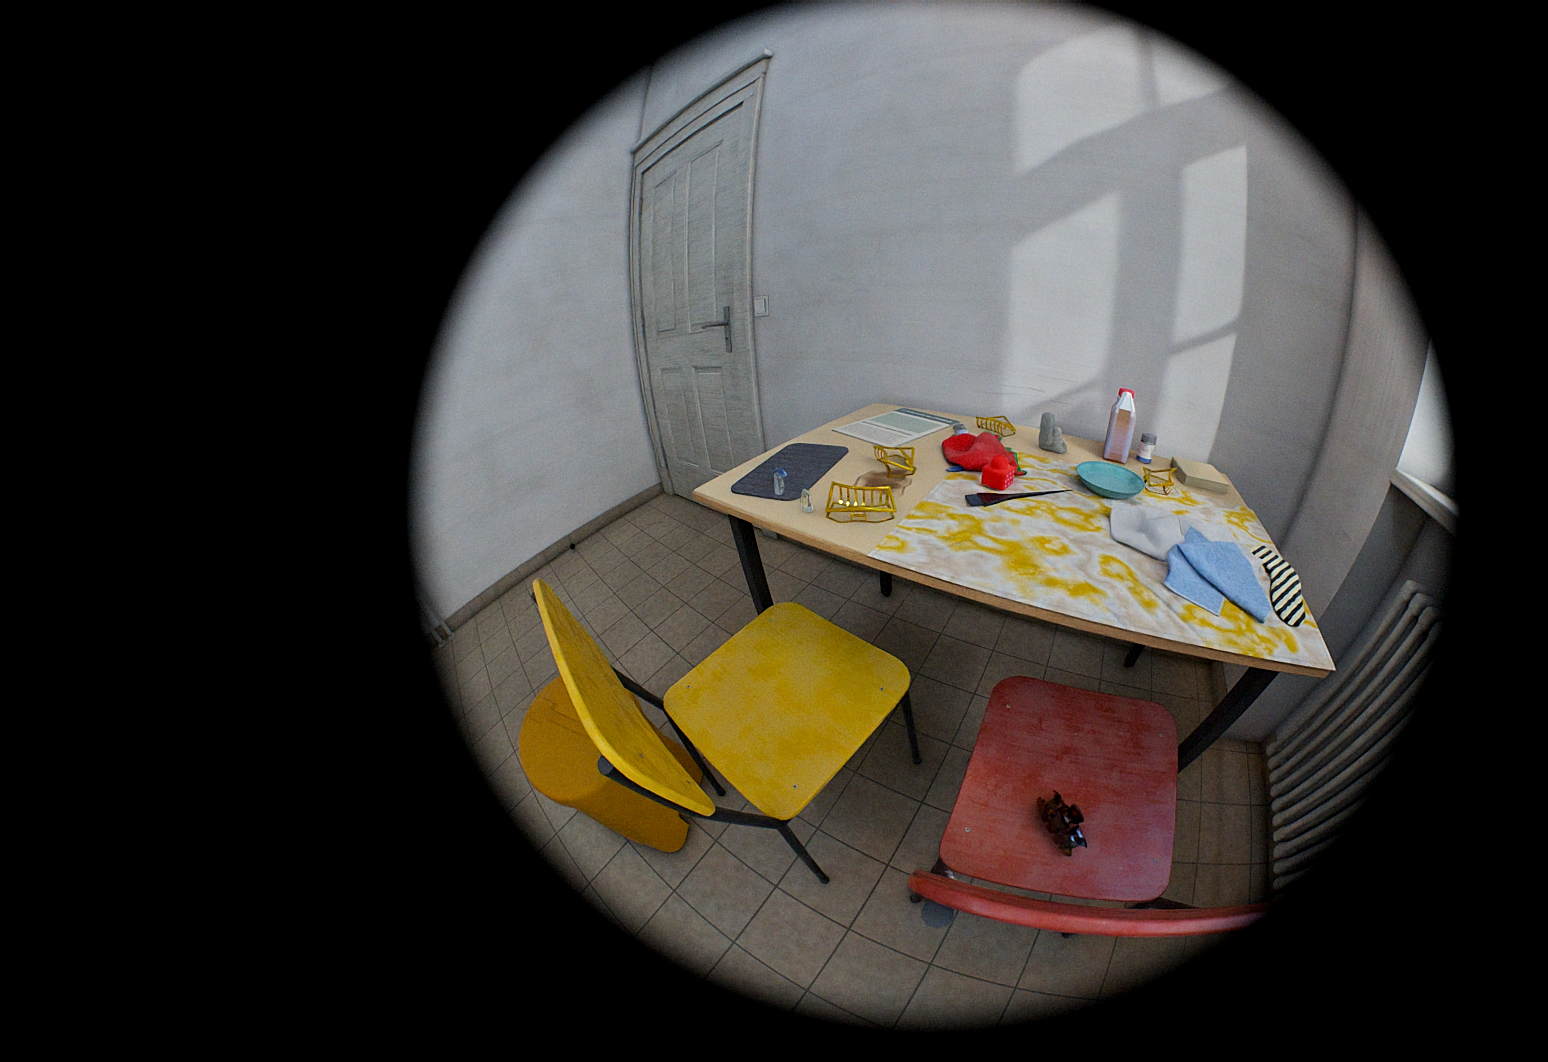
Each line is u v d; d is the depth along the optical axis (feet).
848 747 1.711
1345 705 1.410
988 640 4.287
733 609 4.440
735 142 3.044
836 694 2.009
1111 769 1.559
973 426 3.311
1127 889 0.952
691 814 0.811
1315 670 0.945
